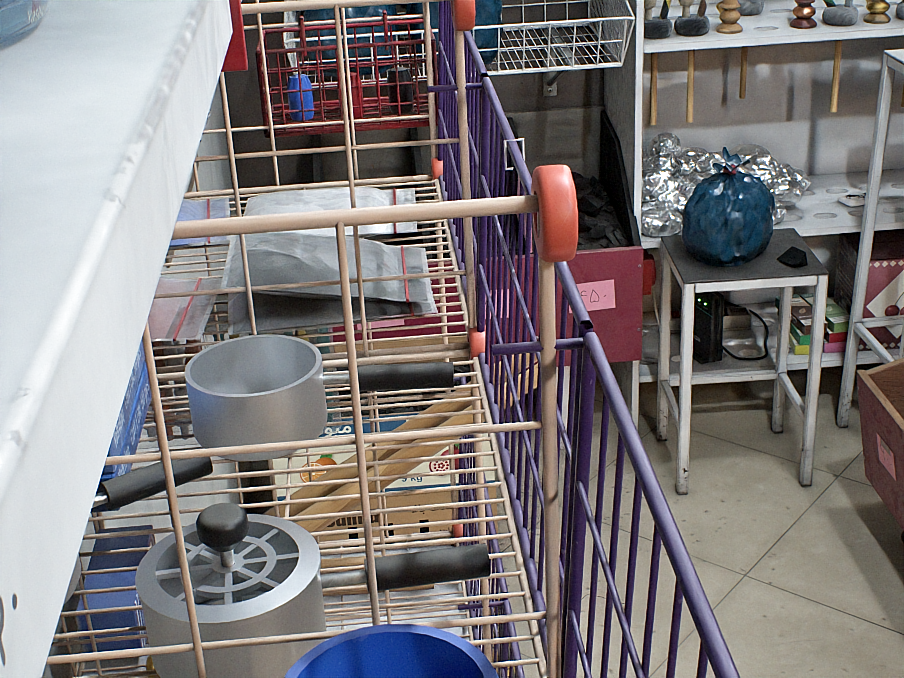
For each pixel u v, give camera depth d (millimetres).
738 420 3122
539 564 614
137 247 233
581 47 3038
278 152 795
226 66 451
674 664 365
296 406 738
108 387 200
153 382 462
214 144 2812
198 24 349
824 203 3038
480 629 1162
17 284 189
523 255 2793
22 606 145
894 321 2955
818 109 3141
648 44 2698
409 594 1274
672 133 3137
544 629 594
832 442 3013
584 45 2832
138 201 238
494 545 1007
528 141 3106
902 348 2698
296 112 1186
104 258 204
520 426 486
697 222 2658
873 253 3010
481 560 590
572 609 515
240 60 451
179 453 480
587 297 2836
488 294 787
